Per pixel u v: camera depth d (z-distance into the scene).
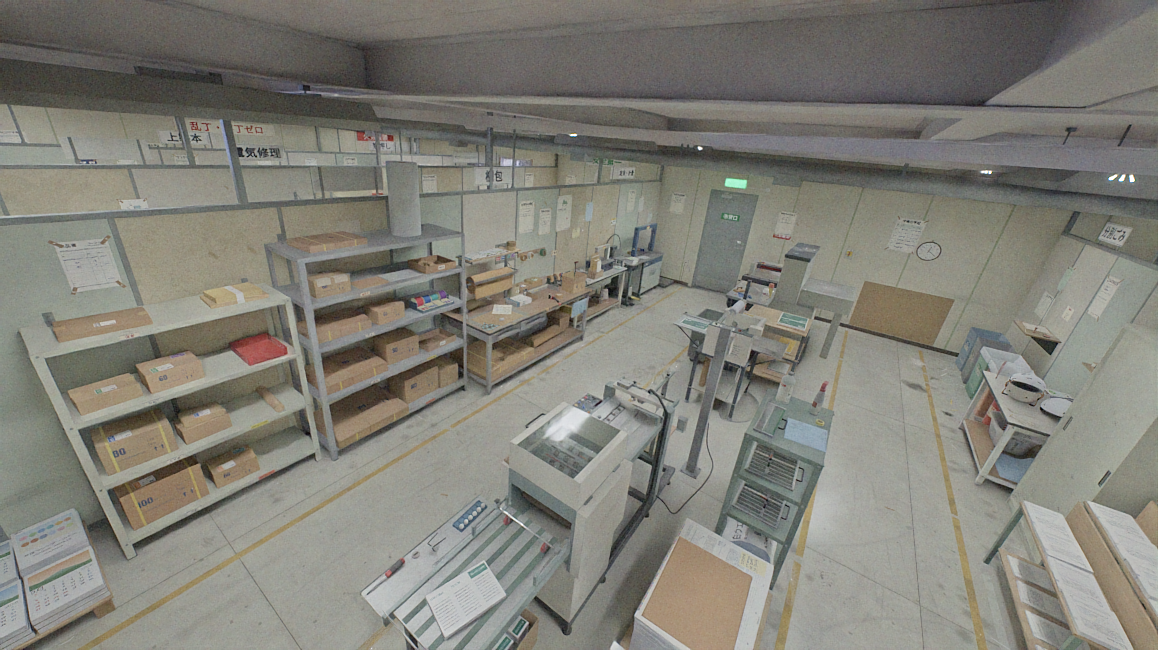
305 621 2.418
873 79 0.923
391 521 3.071
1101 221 5.410
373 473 3.477
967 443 4.537
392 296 4.195
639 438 2.789
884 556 3.136
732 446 4.172
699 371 5.536
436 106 4.815
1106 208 3.388
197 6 1.407
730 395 4.640
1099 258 4.583
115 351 2.654
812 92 0.993
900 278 6.790
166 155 6.487
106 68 2.773
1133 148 1.278
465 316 4.348
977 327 6.404
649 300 7.932
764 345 4.458
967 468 4.151
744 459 2.857
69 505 2.688
